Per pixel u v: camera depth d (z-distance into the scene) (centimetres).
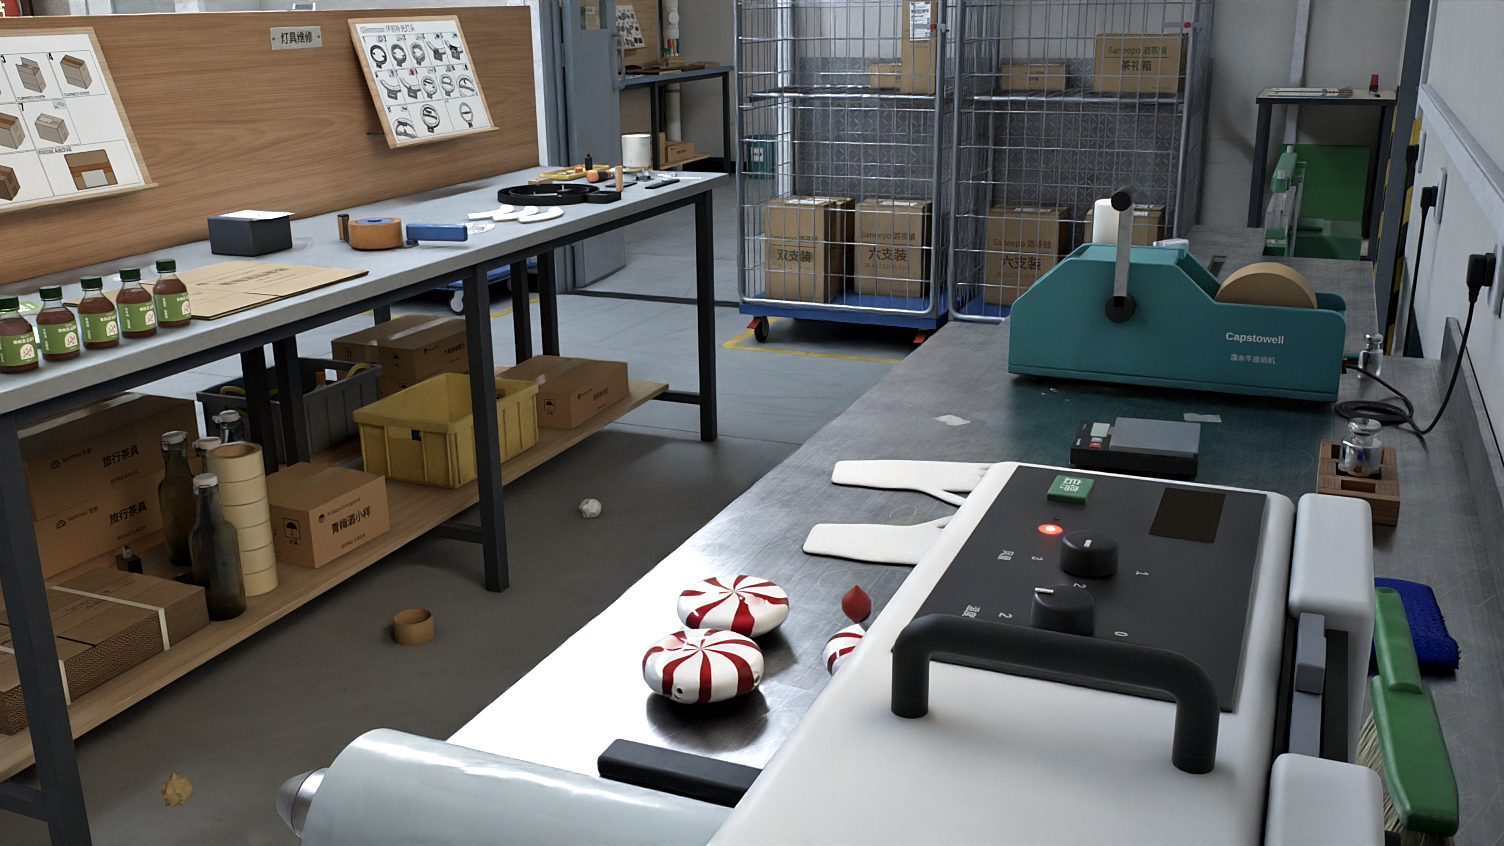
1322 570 61.5
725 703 98.1
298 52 314.3
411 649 282.6
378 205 340.0
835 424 161.3
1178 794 44.6
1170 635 55.1
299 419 320.1
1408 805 74.4
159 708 260.5
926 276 531.7
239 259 271.0
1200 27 426.7
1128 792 44.7
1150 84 470.1
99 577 260.6
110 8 548.0
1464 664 102.1
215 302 228.8
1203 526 66.1
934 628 48.2
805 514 133.5
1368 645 58.6
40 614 194.5
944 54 464.7
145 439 299.9
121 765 241.1
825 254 513.6
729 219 820.8
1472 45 206.4
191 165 288.3
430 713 257.2
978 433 157.3
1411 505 133.5
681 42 1023.4
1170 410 164.8
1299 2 467.3
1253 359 166.0
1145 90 471.4
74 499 283.7
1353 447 133.5
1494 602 112.3
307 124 319.6
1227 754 46.9
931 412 165.4
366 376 368.0
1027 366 177.6
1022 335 176.6
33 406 190.9
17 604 192.2
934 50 478.3
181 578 272.6
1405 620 93.1
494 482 301.3
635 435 418.6
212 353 221.0
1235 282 166.9
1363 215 480.0
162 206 282.3
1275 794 44.8
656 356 510.3
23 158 242.9
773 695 99.1
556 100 599.7
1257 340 165.2
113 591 254.3
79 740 249.6
